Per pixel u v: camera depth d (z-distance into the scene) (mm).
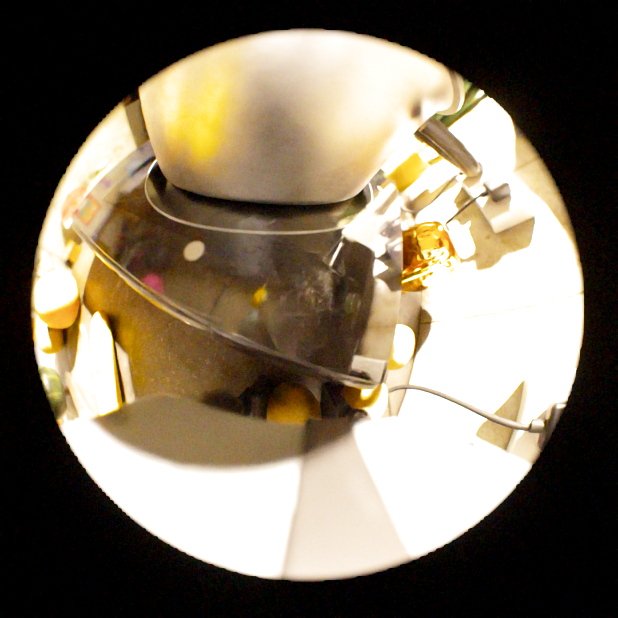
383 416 141
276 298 58
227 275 52
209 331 51
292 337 57
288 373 115
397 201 124
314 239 70
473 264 121
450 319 142
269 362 58
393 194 126
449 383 108
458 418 74
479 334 95
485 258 101
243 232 58
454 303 143
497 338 70
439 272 116
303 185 52
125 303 69
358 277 75
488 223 92
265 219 62
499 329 70
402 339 111
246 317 53
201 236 50
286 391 84
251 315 53
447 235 96
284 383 97
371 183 111
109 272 60
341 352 64
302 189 54
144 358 71
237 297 53
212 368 94
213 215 53
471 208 121
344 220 81
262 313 55
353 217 85
